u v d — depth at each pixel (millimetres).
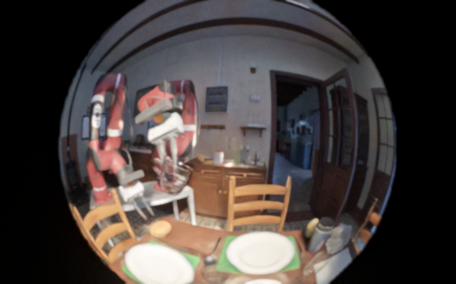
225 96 1756
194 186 1728
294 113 6660
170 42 1739
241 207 871
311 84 1741
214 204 1709
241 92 1826
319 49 1439
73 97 592
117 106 500
